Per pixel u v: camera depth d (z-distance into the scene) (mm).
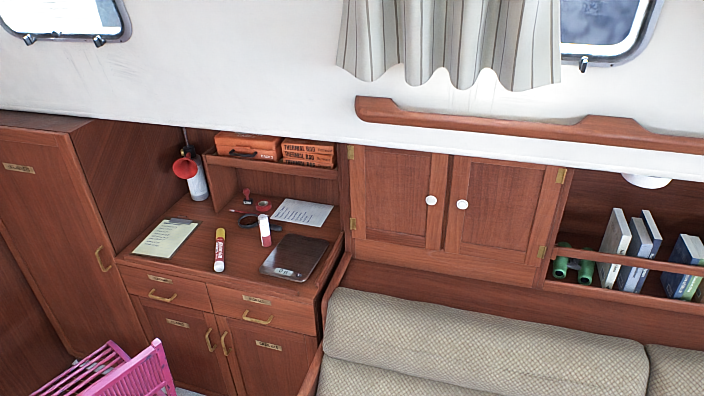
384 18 828
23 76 1335
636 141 879
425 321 1248
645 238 1278
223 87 1152
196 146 1828
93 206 1422
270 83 1103
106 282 1638
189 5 1013
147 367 1178
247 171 1820
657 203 1494
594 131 896
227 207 1787
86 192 1390
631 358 1116
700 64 799
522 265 1377
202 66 1124
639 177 1010
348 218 1475
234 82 1131
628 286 1344
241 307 1466
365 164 1333
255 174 1816
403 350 1234
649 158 958
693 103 851
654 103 873
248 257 1519
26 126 1351
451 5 795
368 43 833
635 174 999
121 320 1751
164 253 1540
